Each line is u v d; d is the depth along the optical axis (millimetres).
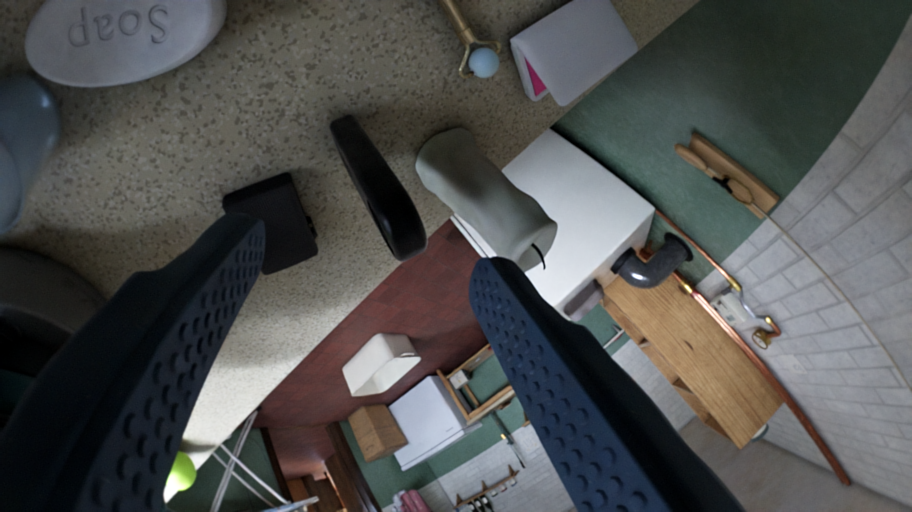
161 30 70
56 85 55
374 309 1983
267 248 189
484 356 3770
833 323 417
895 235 197
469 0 162
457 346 3414
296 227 193
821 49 192
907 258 182
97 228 109
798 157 339
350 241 252
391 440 3064
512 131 269
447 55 184
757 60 301
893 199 184
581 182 1079
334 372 2280
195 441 312
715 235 748
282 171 176
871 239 250
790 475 807
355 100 173
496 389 3758
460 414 3361
